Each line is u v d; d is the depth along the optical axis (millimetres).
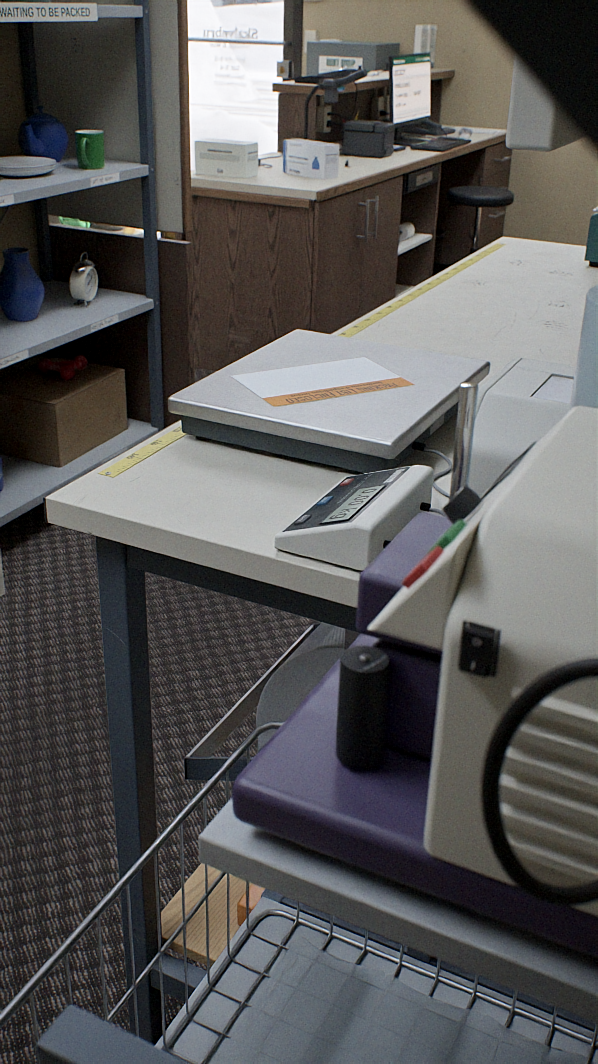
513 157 5908
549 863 485
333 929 1142
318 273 4022
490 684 465
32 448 3133
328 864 569
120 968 1698
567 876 488
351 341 1509
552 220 5947
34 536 3030
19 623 2613
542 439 597
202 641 2560
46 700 2333
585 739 454
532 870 496
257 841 583
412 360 1436
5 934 1754
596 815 462
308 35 6122
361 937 1133
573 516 475
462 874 518
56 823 1990
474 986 1064
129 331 3388
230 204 4055
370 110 5476
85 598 2728
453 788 498
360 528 999
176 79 2962
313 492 1186
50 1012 1622
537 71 180
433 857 524
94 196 3240
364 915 550
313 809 551
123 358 3443
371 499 1061
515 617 456
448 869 521
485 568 468
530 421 966
